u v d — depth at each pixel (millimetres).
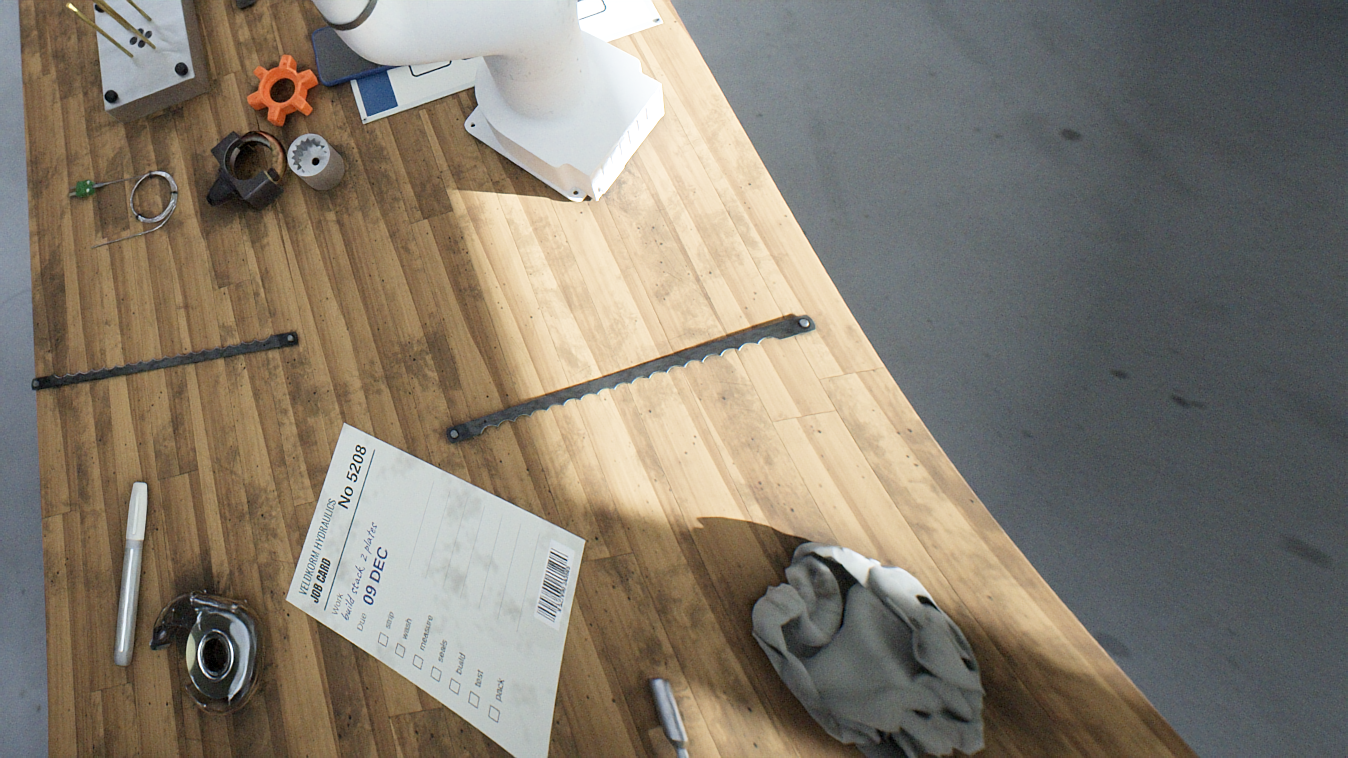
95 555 876
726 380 738
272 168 944
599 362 779
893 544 666
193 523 853
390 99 965
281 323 904
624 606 702
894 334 1404
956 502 665
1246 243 1349
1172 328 1329
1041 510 1290
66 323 1003
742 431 720
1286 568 1243
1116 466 1291
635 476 734
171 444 895
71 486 916
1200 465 1279
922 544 662
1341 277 1323
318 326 888
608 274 807
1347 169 1364
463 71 947
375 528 789
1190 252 1356
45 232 1070
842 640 634
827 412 706
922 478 675
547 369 792
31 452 1873
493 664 717
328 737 740
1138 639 1241
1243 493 1266
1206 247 1355
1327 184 1361
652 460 734
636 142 832
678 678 676
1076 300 1361
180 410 906
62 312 1011
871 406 699
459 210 884
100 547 877
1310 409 1283
